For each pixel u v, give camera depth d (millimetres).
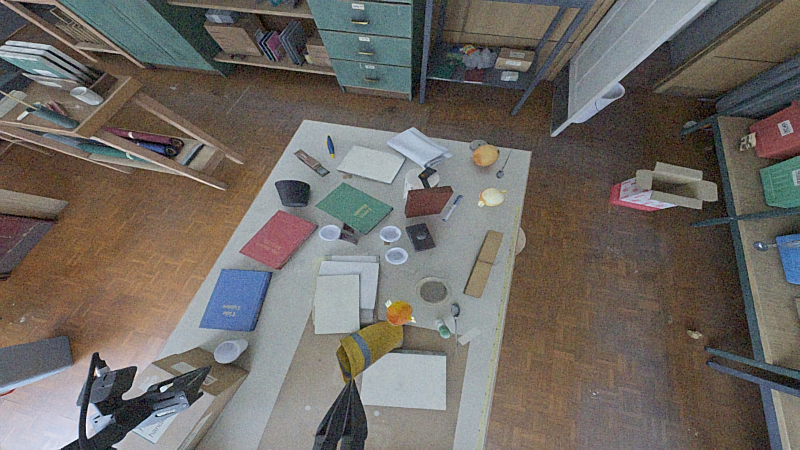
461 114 1710
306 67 1704
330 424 241
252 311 525
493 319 527
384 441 452
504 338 1169
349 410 280
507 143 1605
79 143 1399
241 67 1956
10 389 1045
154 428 390
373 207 604
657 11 966
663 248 1315
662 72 1817
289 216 605
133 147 1001
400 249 554
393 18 1170
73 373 1159
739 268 1100
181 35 1538
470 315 531
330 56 1476
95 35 1788
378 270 558
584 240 1343
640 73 1818
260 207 645
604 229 1364
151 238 1412
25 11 1635
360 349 380
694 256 1294
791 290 1020
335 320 515
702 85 1628
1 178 1601
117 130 1334
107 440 269
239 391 488
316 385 488
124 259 1368
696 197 1175
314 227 598
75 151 1316
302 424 465
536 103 1731
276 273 577
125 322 1241
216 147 1364
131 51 1783
